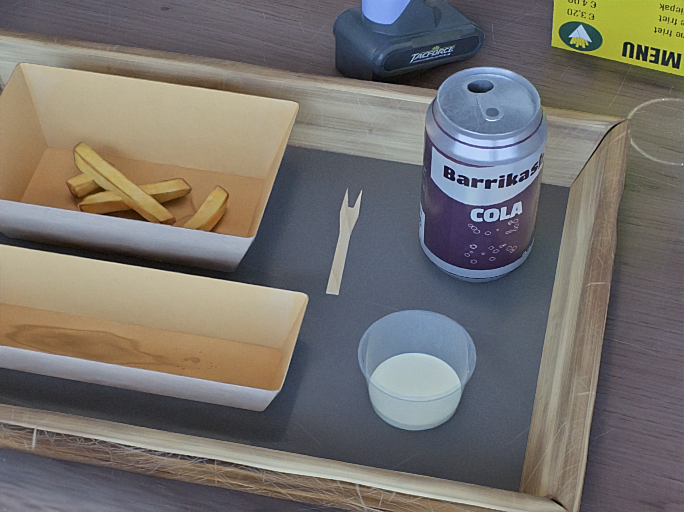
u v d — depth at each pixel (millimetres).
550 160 1021
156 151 1032
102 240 967
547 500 821
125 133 1031
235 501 874
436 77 1105
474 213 919
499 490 827
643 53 1103
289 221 1002
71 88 1024
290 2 1158
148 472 860
